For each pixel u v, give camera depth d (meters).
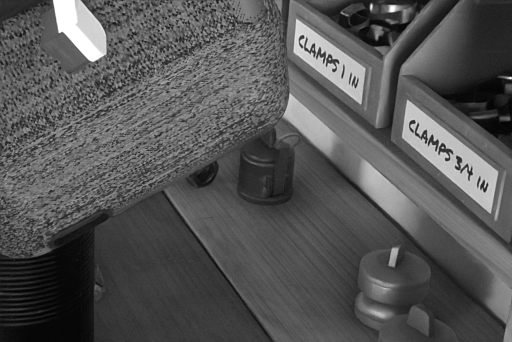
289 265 0.909
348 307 0.858
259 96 0.408
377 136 0.642
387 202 1.006
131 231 0.942
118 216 0.964
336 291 0.878
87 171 0.392
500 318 0.863
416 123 0.604
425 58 0.619
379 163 0.637
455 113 0.573
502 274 0.537
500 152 0.535
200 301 0.852
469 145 0.557
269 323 0.831
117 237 0.931
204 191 1.017
